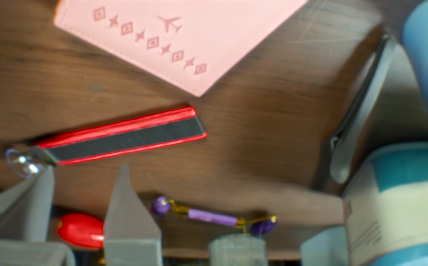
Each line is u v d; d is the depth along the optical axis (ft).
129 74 0.703
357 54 0.675
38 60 0.657
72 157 0.908
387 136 0.912
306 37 0.640
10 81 0.698
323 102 0.792
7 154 0.909
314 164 1.015
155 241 0.398
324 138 0.909
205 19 0.554
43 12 0.569
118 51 0.605
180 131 0.830
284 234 1.488
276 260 6.468
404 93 0.772
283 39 0.644
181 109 0.789
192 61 0.627
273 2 0.532
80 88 0.729
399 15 0.596
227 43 0.596
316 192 1.166
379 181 0.900
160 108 0.792
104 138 0.843
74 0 0.514
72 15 0.536
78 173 1.017
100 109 0.787
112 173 1.021
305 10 0.591
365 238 0.930
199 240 1.509
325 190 1.157
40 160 0.955
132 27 0.561
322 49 0.664
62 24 0.550
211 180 1.069
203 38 0.585
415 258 0.716
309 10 0.591
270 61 0.688
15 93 0.729
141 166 0.992
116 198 0.496
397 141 0.934
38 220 0.552
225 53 0.615
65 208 1.221
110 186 1.086
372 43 0.652
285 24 0.616
